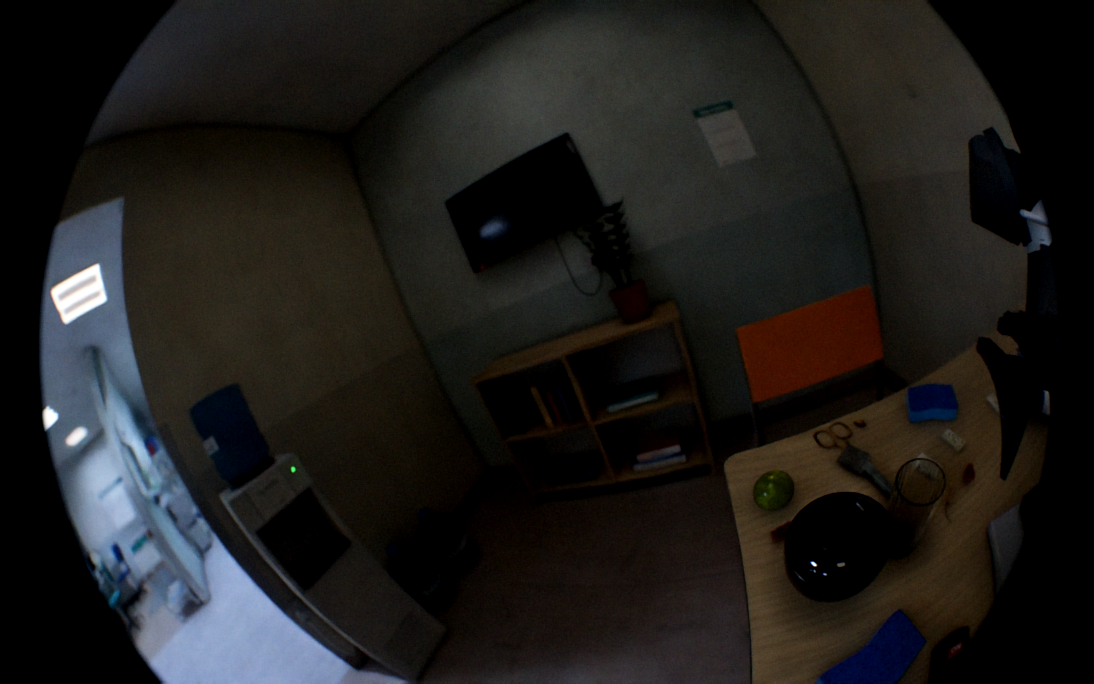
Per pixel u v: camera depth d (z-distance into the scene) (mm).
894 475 223
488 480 2081
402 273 1798
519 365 1400
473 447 2068
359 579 755
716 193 1189
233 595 1126
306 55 729
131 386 1548
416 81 1351
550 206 1358
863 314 565
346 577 717
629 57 1057
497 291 1654
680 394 1291
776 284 1229
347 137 1595
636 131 1195
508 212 1420
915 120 322
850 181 919
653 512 1277
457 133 1416
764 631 179
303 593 556
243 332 894
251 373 899
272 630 860
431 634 868
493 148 1400
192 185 619
